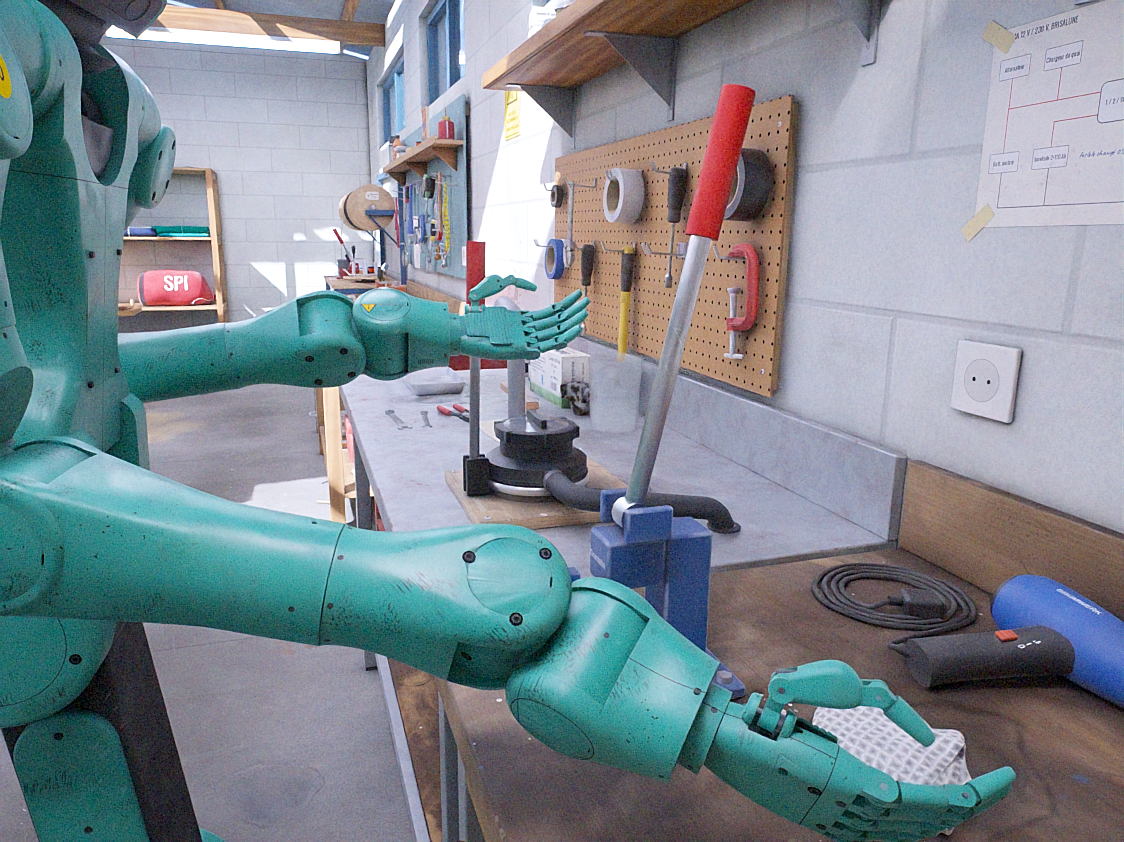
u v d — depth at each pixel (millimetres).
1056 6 816
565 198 2212
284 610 484
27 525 453
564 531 1104
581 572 971
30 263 621
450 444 1550
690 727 469
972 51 918
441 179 3858
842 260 1156
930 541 1003
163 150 863
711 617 860
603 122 1976
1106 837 550
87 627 655
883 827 470
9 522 452
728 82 1418
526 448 1168
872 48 1066
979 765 623
